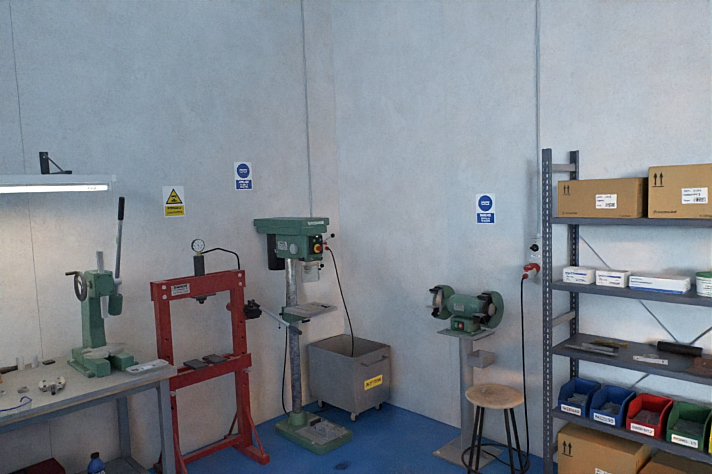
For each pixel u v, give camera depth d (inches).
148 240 133.79
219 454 142.43
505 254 136.71
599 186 104.21
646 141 110.49
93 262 124.55
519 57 129.07
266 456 136.51
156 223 135.11
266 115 158.04
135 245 131.48
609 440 110.18
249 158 154.34
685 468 104.04
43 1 115.11
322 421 148.87
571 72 120.36
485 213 139.69
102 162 125.14
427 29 147.98
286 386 167.43
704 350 106.31
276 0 159.04
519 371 136.85
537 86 125.54
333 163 178.22
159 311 123.02
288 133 164.17
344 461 136.29
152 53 132.70
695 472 102.49
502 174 135.26
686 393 109.35
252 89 154.18
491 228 138.99
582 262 122.48
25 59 113.11
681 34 104.25
